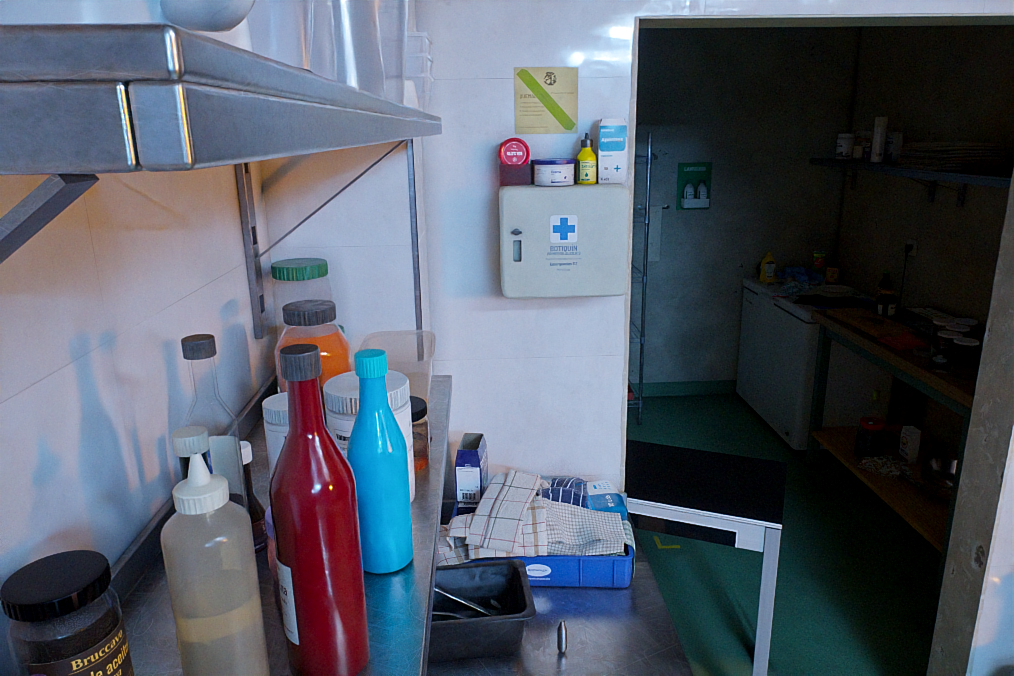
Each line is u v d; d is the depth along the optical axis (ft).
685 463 7.688
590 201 4.882
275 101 0.717
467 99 5.004
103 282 2.452
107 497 2.439
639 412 14.984
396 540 2.547
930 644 8.593
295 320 3.281
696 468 7.572
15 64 0.481
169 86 0.490
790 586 9.712
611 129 4.917
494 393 5.608
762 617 6.837
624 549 5.109
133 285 2.664
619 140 4.941
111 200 2.521
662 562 10.290
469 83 4.976
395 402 2.866
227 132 0.576
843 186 15.539
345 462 1.973
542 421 5.693
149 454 2.753
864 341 10.831
